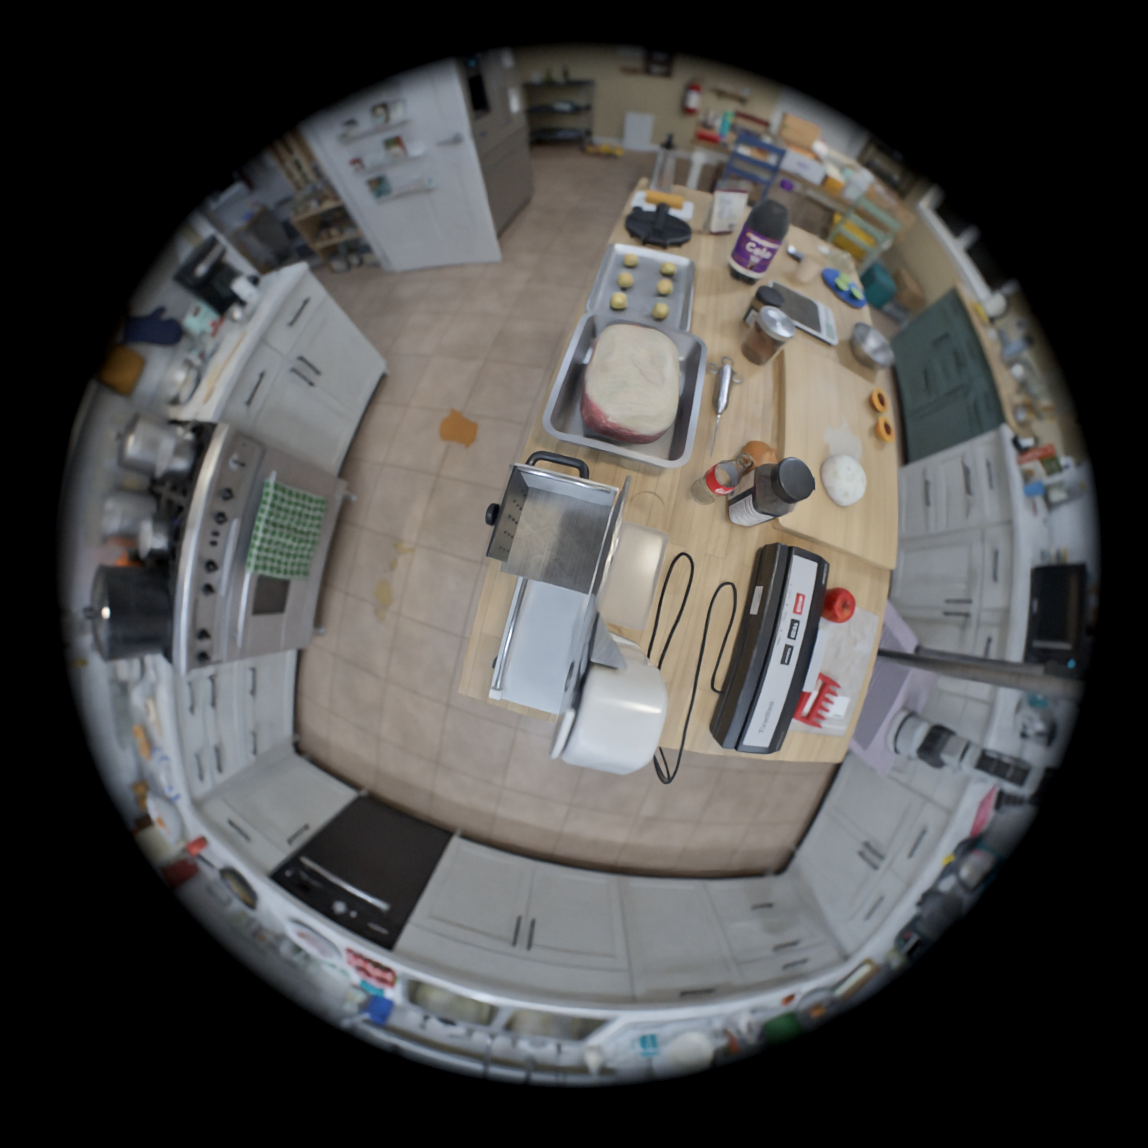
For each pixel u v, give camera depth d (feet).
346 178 2.450
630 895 3.602
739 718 1.495
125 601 1.228
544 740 4.635
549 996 1.634
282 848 2.278
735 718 1.496
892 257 4.728
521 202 5.140
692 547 1.820
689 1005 1.471
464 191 3.377
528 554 1.568
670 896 3.627
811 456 1.750
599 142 5.965
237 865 1.579
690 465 1.855
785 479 1.227
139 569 1.519
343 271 5.483
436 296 5.281
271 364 2.556
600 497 1.463
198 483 1.961
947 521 3.233
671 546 1.821
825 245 2.072
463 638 4.763
